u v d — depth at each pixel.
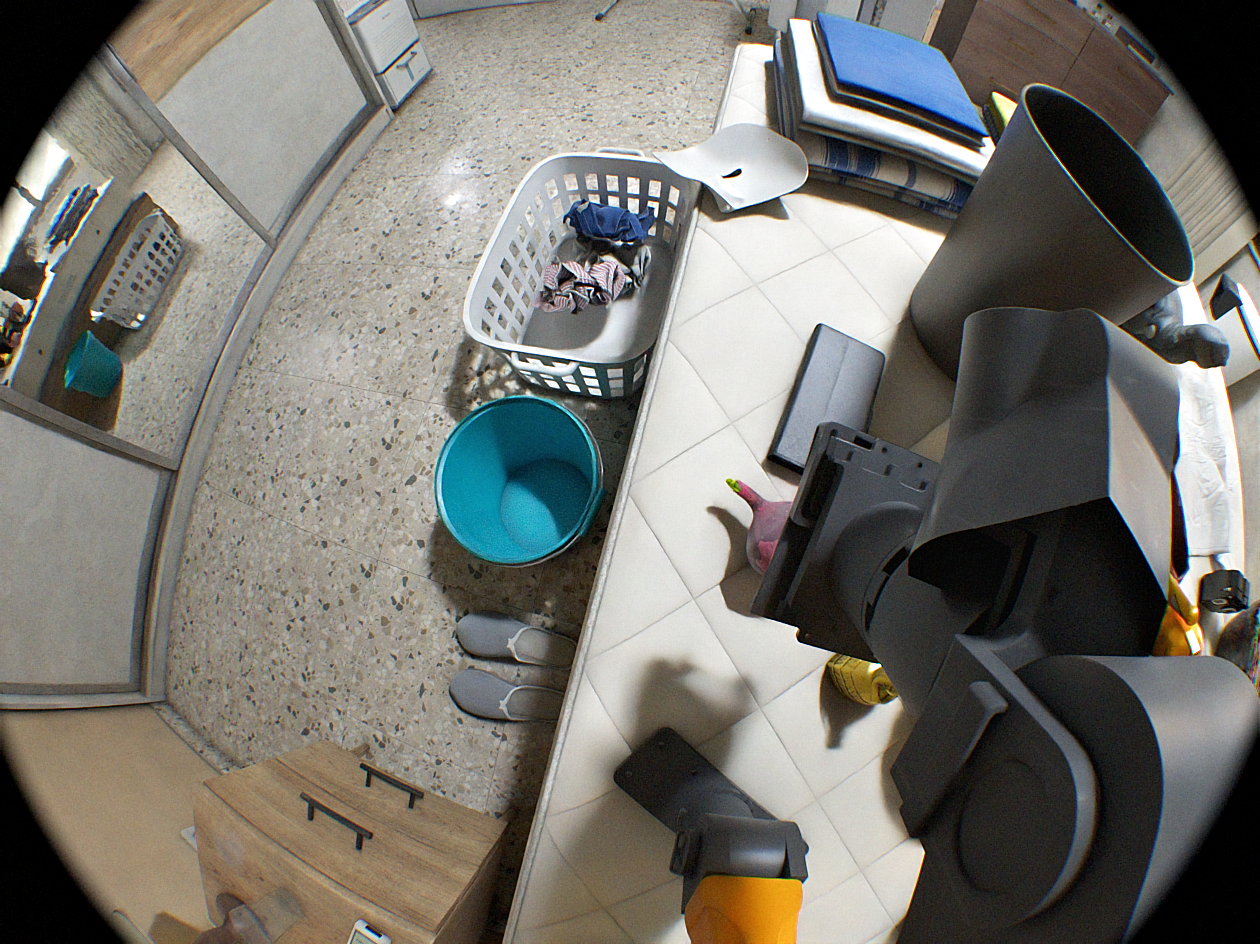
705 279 0.480
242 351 1.181
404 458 1.065
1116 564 0.062
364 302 1.188
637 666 0.394
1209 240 0.612
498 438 0.893
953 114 0.366
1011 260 0.254
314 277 1.236
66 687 0.540
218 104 0.693
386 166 1.345
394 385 1.114
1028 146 0.182
